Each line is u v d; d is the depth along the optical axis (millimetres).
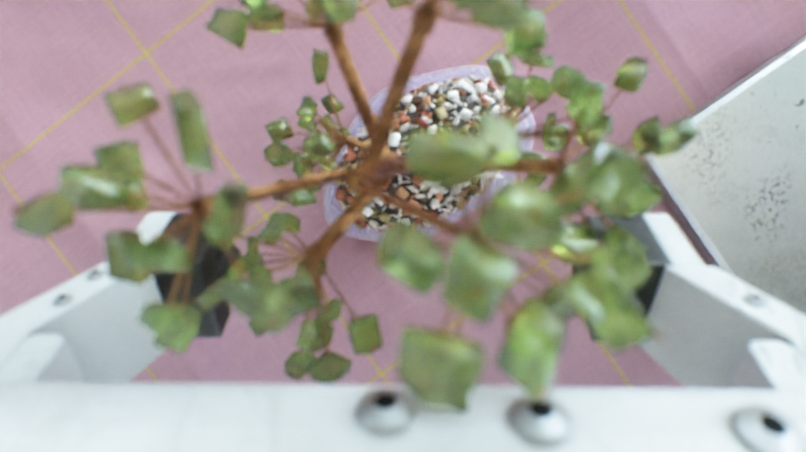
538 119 169
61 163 177
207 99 173
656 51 165
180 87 173
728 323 78
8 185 179
